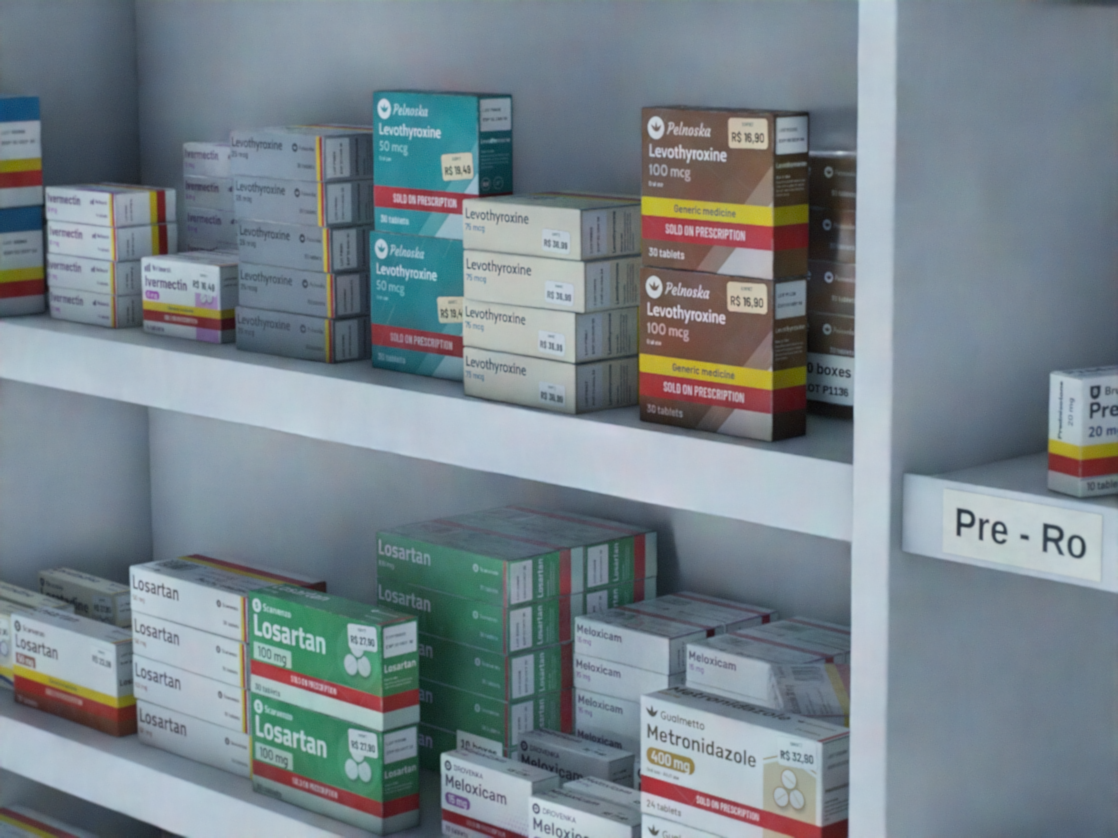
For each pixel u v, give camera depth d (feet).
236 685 4.551
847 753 3.604
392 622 4.224
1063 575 3.179
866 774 3.405
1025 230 3.454
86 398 5.643
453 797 4.246
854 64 4.261
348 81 5.151
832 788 3.592
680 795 3.770
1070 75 3.482
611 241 3.835
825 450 3.544
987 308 3.418
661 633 4.317
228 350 4.477
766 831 3.658
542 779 4.122
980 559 3.265
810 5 4.310
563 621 4.495
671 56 4.541
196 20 5.470
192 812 4.523
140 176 5.672
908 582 3.371
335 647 4.293
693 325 3.677
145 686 4.753
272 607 4.400
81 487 5.660
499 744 4.450
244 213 4.442
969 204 3.367
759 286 3.583
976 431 3.431
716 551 4.605
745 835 3.688
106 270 4.739
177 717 4.691
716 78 4.474
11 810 5.473
